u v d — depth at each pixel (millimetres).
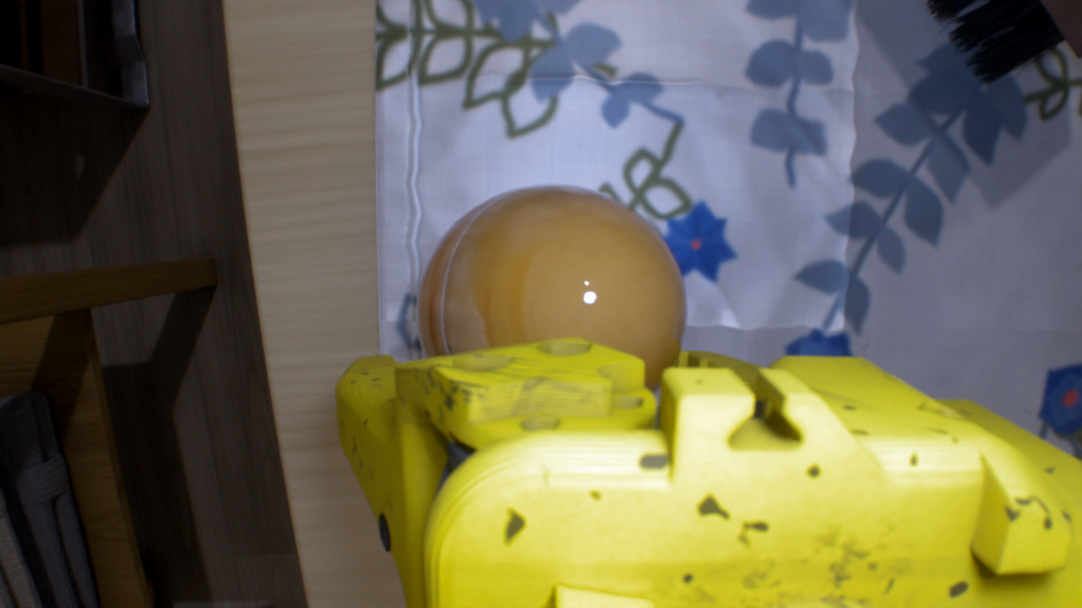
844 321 173
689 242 171
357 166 170
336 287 175
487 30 164
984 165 168
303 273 174
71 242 929
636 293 101
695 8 163
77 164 912
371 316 176
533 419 55
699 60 165
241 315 944
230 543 995
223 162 913
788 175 169
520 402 55
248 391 960
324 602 188
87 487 712
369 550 185
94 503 715
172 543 996
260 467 977
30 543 655
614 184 170
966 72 164
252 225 172
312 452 181
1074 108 166
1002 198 169
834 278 172
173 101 900
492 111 167
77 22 736
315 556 186
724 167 169
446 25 164
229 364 954
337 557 186
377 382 103
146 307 943
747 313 174
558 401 55
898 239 171
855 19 162
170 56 891
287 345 177
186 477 980
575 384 55
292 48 166
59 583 671
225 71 894
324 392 179
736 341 174
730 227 171
